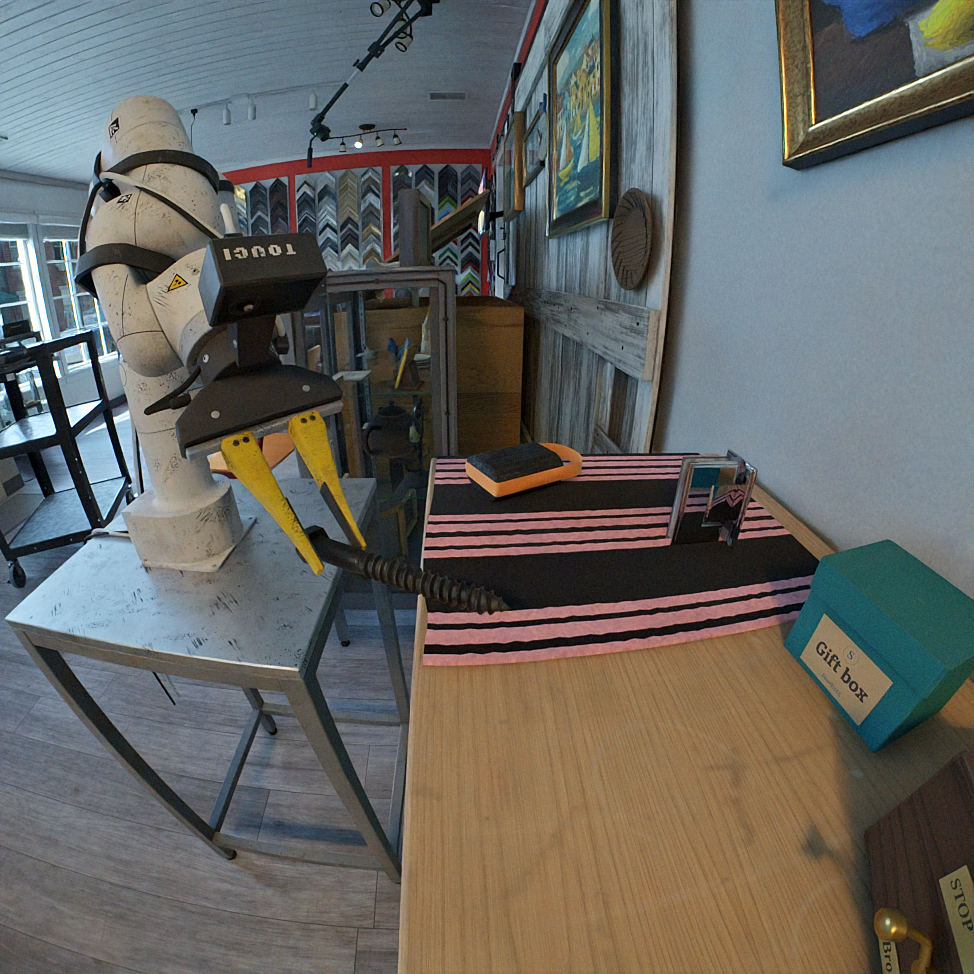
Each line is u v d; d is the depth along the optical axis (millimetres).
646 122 674
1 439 1335
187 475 451
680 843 165
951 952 65
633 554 396
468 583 360
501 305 2400
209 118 2586
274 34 1655
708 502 387
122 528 538
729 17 412
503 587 356
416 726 239
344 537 546
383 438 1345
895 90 221
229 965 490
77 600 389
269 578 463
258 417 271
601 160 862
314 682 384
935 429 275
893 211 279
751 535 418
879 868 117
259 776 898
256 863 694
